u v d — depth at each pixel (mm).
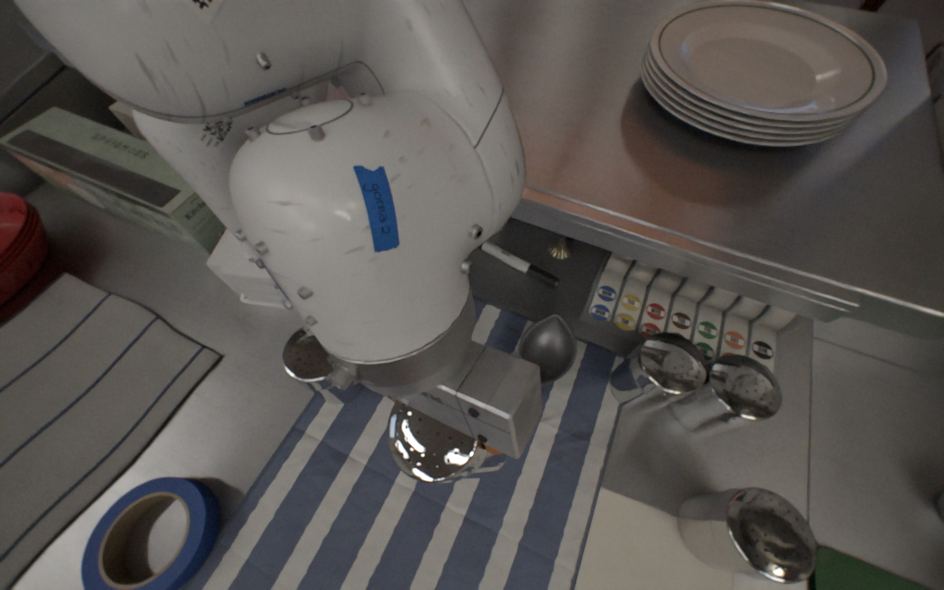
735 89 418
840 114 368
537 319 525
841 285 334
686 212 374
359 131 115
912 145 419
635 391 421
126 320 521
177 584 368
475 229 149
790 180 395
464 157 138
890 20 547
